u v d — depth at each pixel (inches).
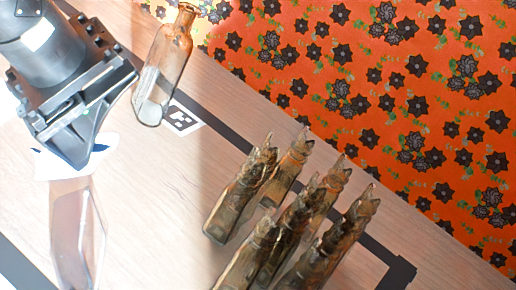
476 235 37.95
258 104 41.55
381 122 39.00
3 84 18.94
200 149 34.28
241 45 42.52
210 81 41.19
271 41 41.25
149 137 33.08
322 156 39.68
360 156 40.44
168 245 27.20
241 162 35.03
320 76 40.20
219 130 36.73
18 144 28.10
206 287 26.18
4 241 23.37
